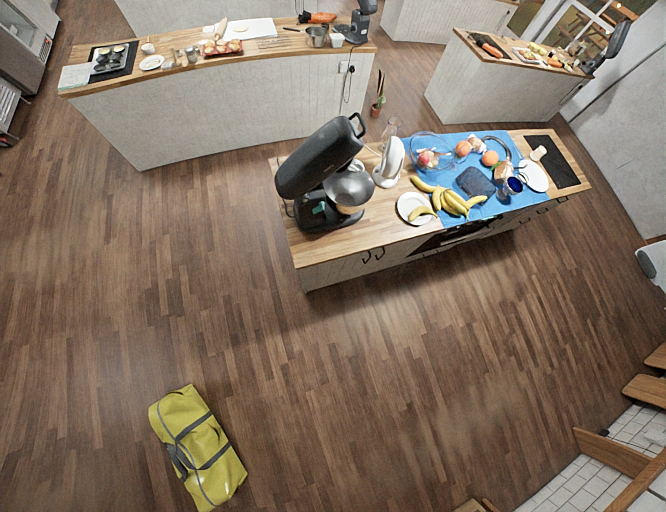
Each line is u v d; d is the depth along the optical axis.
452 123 2.830
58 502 1.134
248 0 2.269
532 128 3.173
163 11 2.047
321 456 1.484
